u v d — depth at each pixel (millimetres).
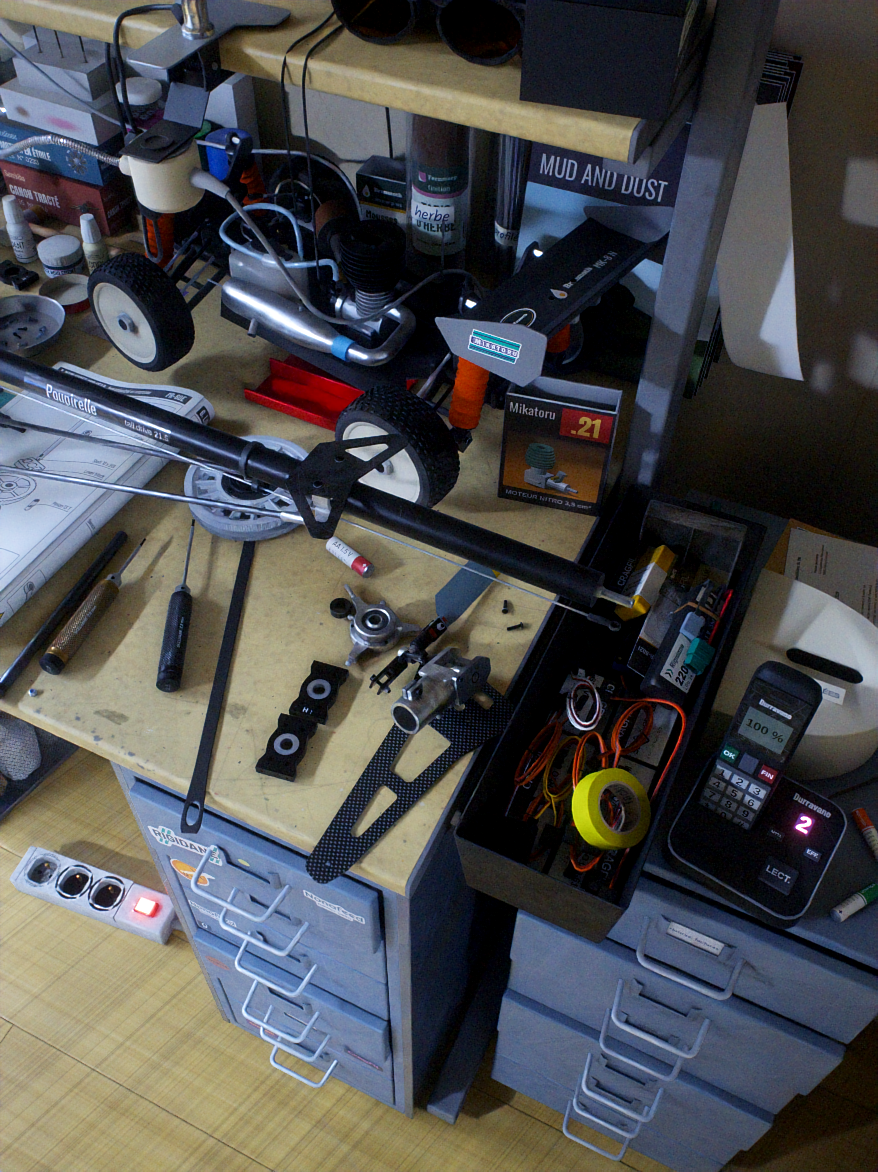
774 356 859
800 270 1055
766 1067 877
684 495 1331
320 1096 1310
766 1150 1276
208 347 1101
